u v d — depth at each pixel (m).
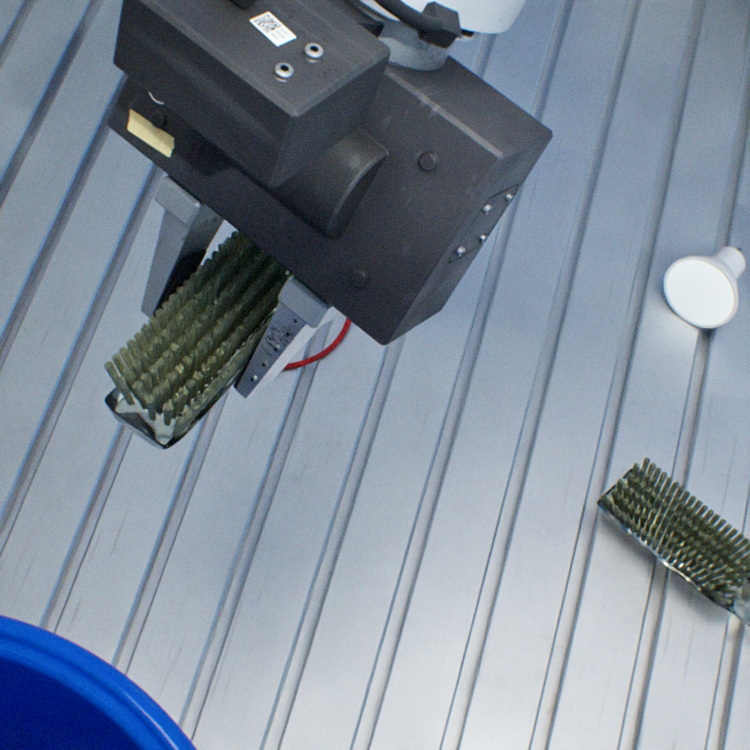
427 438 0.853
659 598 0.820
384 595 0.806
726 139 0.963
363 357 0.878
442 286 0.501
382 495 0.835
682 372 0.877
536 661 0.789
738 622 0.813
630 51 0.998
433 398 0.865
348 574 0.811
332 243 0.486
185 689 0.778
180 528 0.823
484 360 0.878
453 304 0.897
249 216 0.499
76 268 0.906
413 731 0.769
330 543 0.833
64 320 0.887
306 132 0.394
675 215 0.932
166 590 0.805
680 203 0.937
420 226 0.468
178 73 0.400
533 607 0.804
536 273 0.909
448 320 0.892
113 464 0.854
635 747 0.767
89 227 0.921
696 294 0.874
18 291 0.897
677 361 0.880
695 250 0.919
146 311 0.556
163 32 0.393
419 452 0.848
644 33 1.007
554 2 1.019
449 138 0.452
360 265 0.483
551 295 0.901
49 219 0.923
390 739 0.767
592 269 0.911
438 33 0.432
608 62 0.993
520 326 0.890
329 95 0.389
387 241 0.475
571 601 0.818
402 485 0.838
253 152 0.399
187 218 0.521
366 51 0.401
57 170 0.942
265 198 0.493
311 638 0.795
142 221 0.923
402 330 0.495
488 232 0.503
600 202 0.936
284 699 0.788
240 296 0.562
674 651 0.792
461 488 0.838
